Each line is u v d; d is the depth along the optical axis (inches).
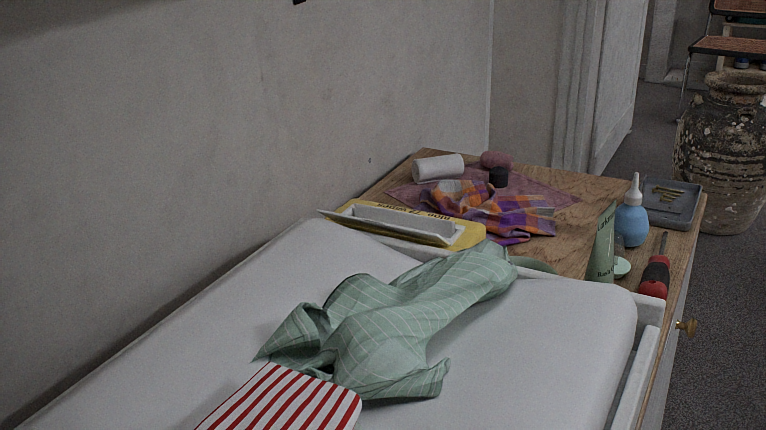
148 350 25.14
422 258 33.27
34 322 26.39
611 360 24.60
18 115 24.23
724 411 76.21
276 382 22.54
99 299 28.97
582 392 22.77
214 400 23.81
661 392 41.34
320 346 25.75
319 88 40.52
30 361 26.57
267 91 36.27
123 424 22.23
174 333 26.03
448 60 56.33
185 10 30.16
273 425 20.79
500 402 22.56
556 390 22.67
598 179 46.76
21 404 26.58
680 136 108.26
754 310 92.59
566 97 106.07
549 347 24.85
